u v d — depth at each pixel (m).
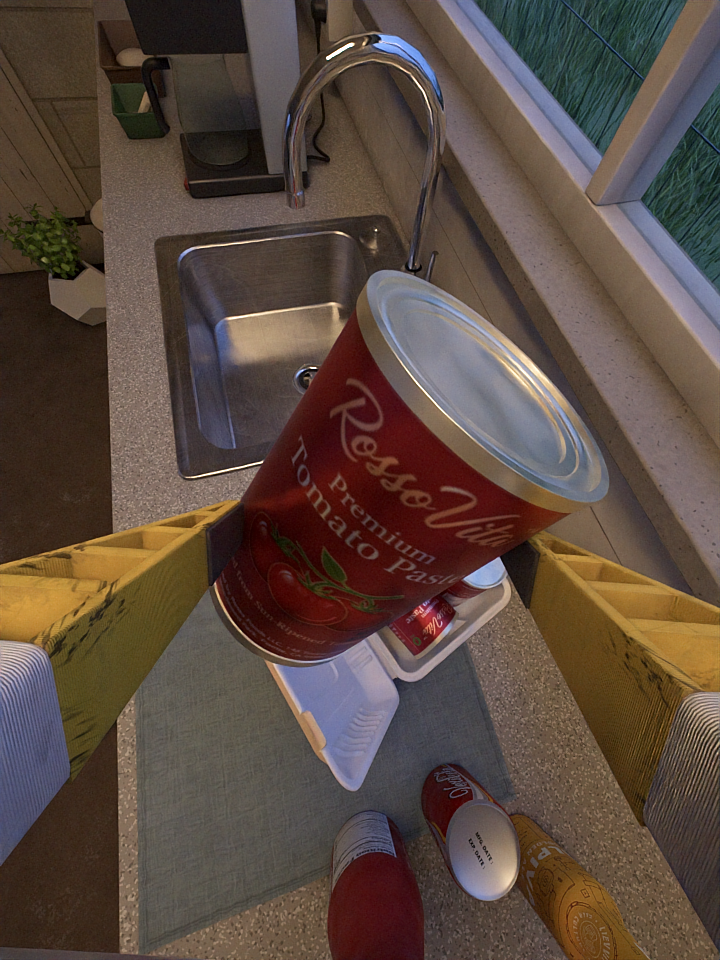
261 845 0.406
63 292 1.612
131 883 0.389
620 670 0.061
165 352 0.653
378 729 0.349
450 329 0.104
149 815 0.409
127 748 0.431
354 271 0.846
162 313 0.682
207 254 0.777
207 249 0.768
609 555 0.455
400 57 0.409
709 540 0.324
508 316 0.538
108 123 0.900
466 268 0.616
